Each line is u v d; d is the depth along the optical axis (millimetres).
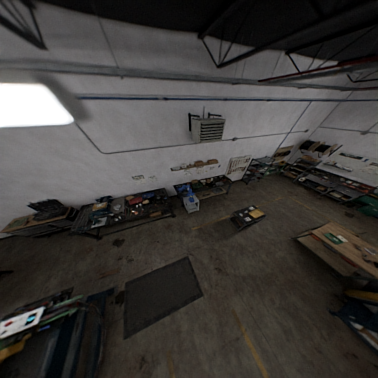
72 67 1122
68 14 1085
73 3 994
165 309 1989
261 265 2534
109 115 1828
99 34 1220
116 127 1989
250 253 2741
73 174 2371
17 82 242
